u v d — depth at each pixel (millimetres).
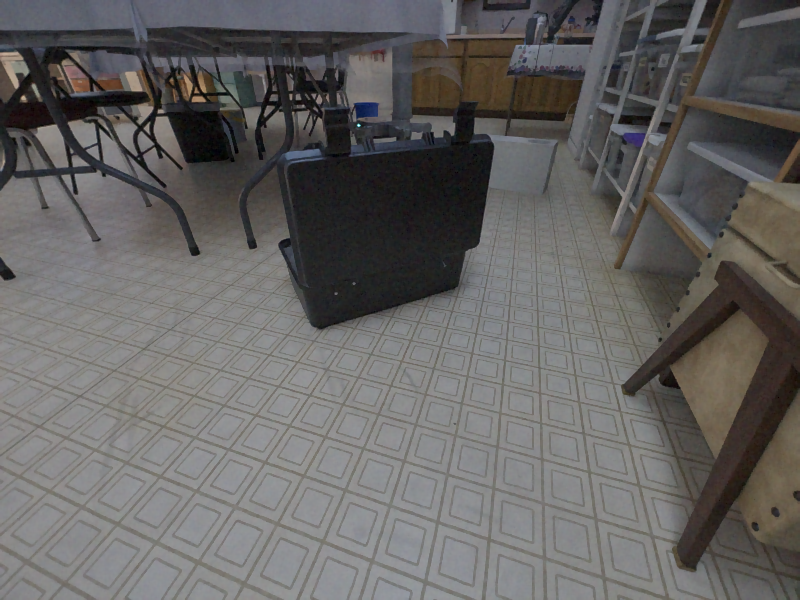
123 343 842
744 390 427
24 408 679
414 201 753
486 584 449
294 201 633
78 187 1949
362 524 509
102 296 1015
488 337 863
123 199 1765
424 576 457
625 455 600
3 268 1073
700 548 443
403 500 538
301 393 715
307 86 2679
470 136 721
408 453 604
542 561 470
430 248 847
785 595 436
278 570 461
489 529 504
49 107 902
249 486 555
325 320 875
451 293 1031
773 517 359
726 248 503
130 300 998
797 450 346
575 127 2723
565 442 621
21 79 1221
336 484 558
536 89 4218
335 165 633
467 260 1206
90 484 555
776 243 414
